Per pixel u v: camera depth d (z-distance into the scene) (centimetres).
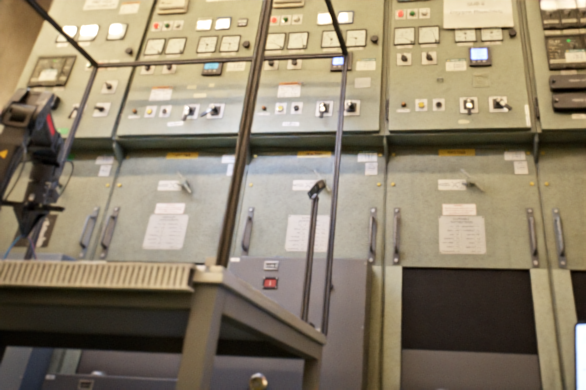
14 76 617.4
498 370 194.6
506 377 193.1
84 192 254.9
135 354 214.8
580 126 224.2
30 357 207.2
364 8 272.5
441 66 248.6
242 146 121.2
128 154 262.3
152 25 287.0
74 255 239.3
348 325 196.5
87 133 257.1
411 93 243.5
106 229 239.0
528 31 253.4
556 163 230.2
